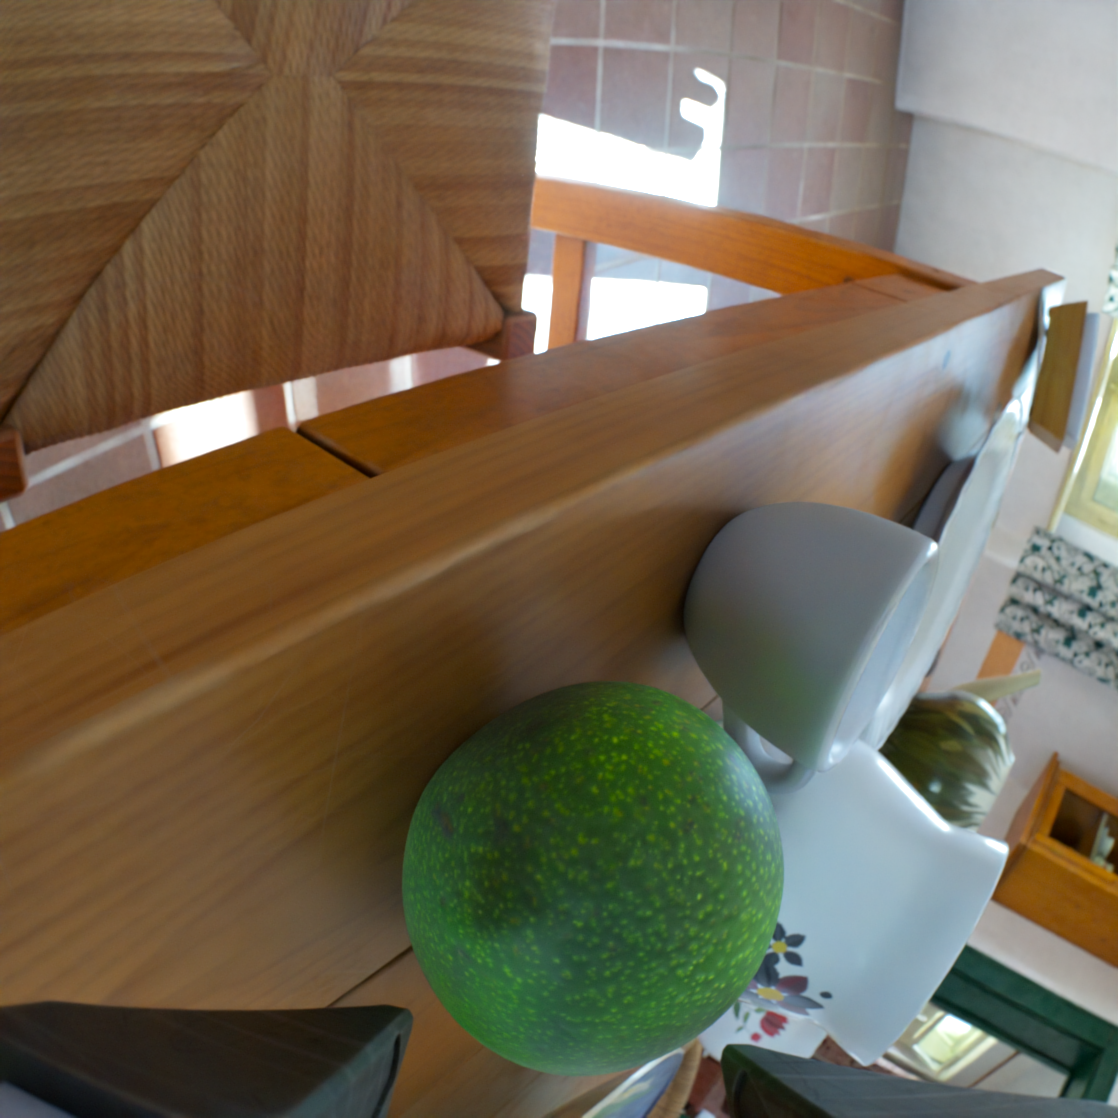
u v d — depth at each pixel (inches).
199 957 4.48
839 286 22.79
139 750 3.58
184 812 3.97
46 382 12.70
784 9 53.95
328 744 4.75
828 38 60.90
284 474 9.30
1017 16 61.89
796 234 29.52
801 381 8.54
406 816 5.76
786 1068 3.04
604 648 7.09
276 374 17.13
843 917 7.91
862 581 6.58
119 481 31.75
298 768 4.61
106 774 3.45
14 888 3.12
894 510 14.05
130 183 12.29
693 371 8.36
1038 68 63.65
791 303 19.62
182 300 14.32
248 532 4.93
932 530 15.12
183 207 13.51
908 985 7.35
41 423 12.86
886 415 11.18
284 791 4.59
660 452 6.58
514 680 6.14
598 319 54.04
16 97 9.48
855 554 6.77
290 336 16.85
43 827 3.20
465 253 20.17
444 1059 8.73
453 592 5.12
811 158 67.57
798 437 8.66
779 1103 2.62
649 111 48.16
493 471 5.94
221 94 12.88
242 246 14.86
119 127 11.44
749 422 7.54
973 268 87.83
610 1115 14.27
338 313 17.62
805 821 8.39
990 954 82.44
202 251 14.20
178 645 3.93
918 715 28.49
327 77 14.65
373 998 6.58
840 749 7.75
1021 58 64.37
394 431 10.57
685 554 7.58
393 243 17.89
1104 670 84.43
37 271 11.49
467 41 16.46
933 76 72.62
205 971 4.58
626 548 6.64
